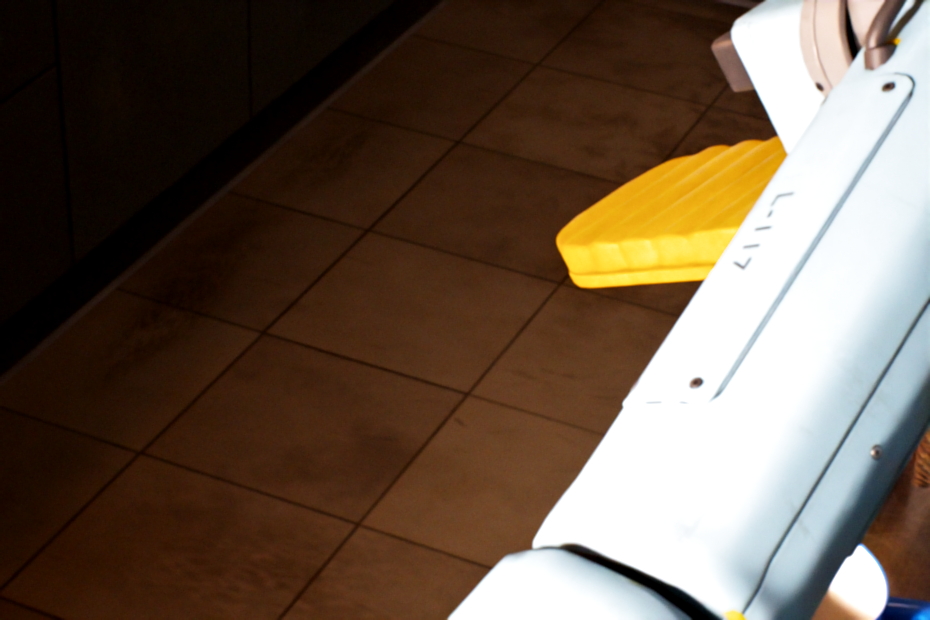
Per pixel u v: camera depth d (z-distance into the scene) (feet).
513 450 8.860
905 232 2.021
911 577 3.695
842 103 2.144
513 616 1.846
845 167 2.062
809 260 2.017
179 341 9.433
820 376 1.958
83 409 8.993
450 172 10.750
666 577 1.873
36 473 8.625
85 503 8.478
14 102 8.264
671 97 11.499
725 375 1.964
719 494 1.910
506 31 12.092
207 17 9.450
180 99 9.426
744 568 1.890
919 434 2.075
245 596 8.053
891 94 2.097
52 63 8.432
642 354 9.473
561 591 1.854
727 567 1.883
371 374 9.275
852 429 1.965
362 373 9.279
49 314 9.325
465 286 9.882
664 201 2.970
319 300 9.743
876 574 3.167
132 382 9.166
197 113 9.598
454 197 10.547
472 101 11.383
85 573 8.130
